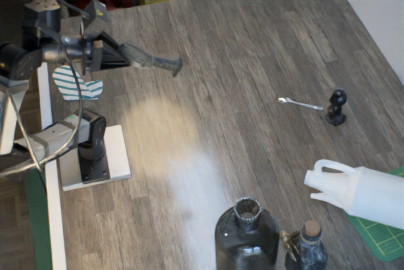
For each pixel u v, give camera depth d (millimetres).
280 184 1549
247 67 1842
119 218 1496
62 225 1488
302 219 1477
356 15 1990
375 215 1397
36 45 1219
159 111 1732
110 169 1576
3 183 2626
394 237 1433
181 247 1437
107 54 1296
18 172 1307
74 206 1524
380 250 1411
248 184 1552
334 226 1461
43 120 1727
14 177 1303
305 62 1848
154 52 1901
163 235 1460
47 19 1205
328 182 1444
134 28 1982
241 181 1559
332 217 1478
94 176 1550
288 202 1511
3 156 1243
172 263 1409
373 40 1905
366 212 1401
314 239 1224
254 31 1953
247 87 1785
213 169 1588
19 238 2440
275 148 1628
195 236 1455
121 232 1469
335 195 1441
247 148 1631
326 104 1729
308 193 1527
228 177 1569
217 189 1545
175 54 1891
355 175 1412
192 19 2003
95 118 1497
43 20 1198
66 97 1771
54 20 1214
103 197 1540
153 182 1566
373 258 1401
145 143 1654
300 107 1724
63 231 1477
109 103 1759
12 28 3330
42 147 1356
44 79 1840
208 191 1541
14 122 1239
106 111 1739
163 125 1696
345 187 1416
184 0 2073
